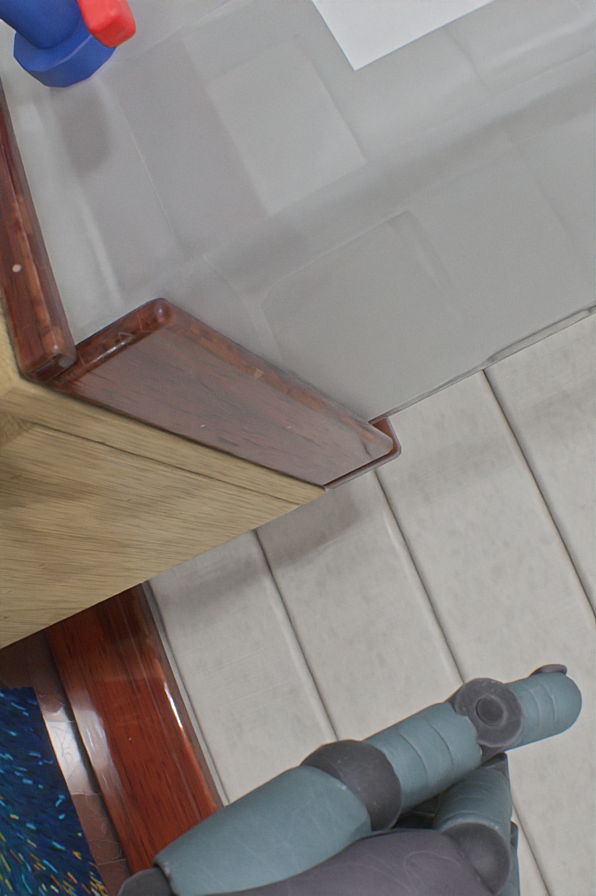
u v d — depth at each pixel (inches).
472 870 6.16
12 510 11.97
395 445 16.10
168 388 10.36
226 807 6.44
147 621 20.29
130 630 20.28
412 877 5.90
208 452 12.73
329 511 19.63
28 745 18.60
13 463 10.63
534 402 18.34
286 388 11.70
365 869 5.89
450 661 18.22
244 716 19.56
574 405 18.02
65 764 19.45
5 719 18.36
